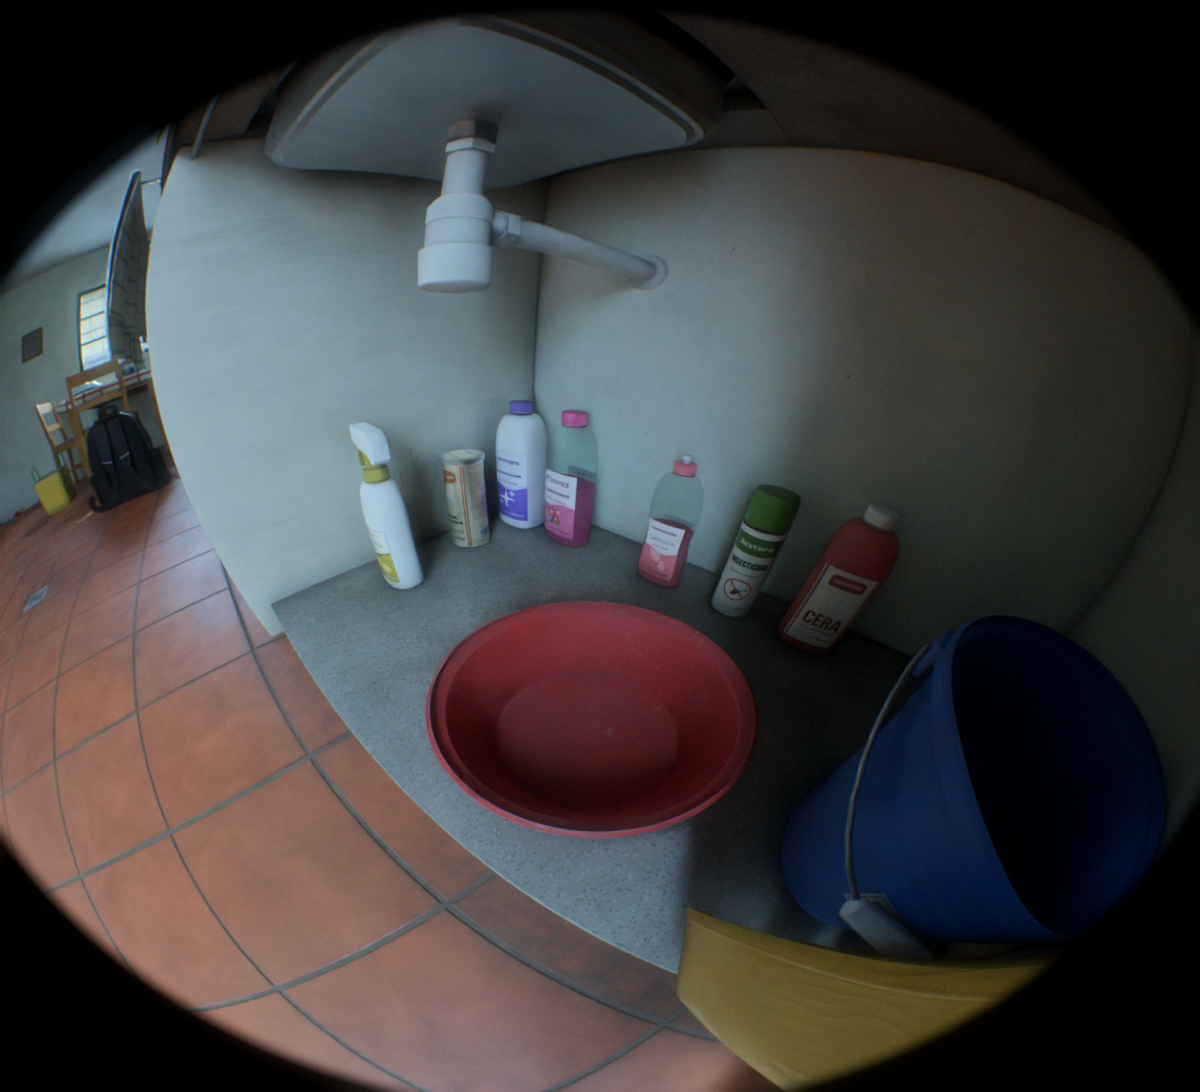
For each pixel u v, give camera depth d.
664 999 0.119
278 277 0.242
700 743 0.301
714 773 0.235
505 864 0.217
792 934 0.144
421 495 0.596
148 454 0.940
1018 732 0.175
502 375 0.583
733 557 0.473
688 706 0.347
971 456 0.295
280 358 0.314
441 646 0.432
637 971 0.154
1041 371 0.182
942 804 0.090
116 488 0.852
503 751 0.316
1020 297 0.147
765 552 0.438
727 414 0.474
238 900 0.135
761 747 0.329
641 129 0.135
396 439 0.507
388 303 0.369
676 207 0.317
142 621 0.440
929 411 0.306
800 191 0.217
